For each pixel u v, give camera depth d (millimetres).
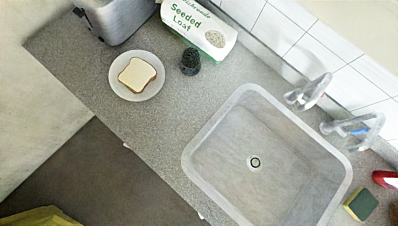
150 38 826
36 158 1398
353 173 760
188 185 701
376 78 588
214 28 718
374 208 703
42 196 1455
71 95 1235
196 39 747
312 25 602
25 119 1075
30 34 793
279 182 894
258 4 674
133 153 1580
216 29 717
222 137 921
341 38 572
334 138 788
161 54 812
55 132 1365
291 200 879
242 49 849
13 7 687
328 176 828
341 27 254
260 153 918
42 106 1107
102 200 1481
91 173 1519
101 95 751
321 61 670
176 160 717
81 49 789
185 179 705
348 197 735
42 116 1161
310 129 787
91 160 1541
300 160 925
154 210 1494
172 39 833
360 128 685
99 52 792
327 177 829
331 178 808
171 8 732
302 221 768
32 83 955
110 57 791
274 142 936
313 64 700
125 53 780
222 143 914
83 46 793
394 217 715
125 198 1497
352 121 665
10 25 717
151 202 1506
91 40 802
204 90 791
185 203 1524
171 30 813
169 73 795
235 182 878
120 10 674
